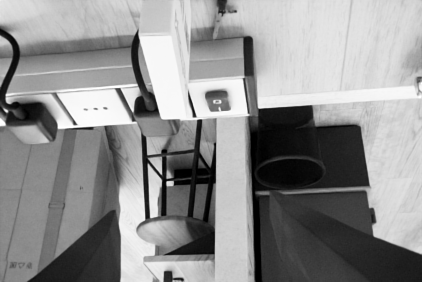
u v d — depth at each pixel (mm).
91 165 1888
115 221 142
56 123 480
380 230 3157
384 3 408
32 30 443
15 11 424
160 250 2272
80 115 478
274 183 1969
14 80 459
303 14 421
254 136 2125
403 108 1985
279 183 1975
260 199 1990
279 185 1970
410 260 97
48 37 451
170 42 244
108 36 448
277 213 140
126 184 2641
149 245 3493
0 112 477
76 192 1831
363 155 2007
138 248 3554
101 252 122
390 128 2115
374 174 2487
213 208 2337
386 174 2485
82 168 1880
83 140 1940
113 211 144
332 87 508
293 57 469
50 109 470
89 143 1935
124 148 2307
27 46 462
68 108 468
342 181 1965
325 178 1981
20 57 473
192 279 1771
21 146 1912
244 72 425
